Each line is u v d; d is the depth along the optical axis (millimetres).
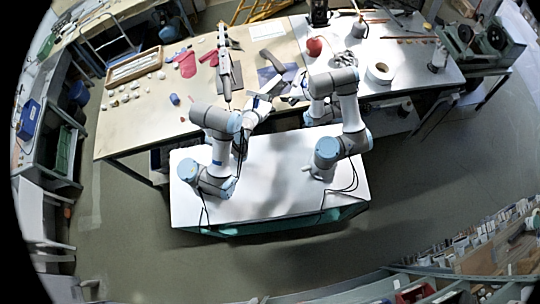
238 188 1044
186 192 1041
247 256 1736
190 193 1040
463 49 1320
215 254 1742
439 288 996
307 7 2685
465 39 1294
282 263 1713
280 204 1016
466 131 2046
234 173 1068
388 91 1216
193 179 865
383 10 1469
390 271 1516
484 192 1817
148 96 1256
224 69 1119
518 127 2051
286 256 1732
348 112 863
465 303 575
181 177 852
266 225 1675
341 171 1058
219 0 2828
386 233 1760
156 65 1292
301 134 1124
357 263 1691
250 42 1360
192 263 1714
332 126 1134
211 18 2682
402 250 1703
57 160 1647
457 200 1813
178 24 2420
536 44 2735
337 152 869
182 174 856
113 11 1777
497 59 1386
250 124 933
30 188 1221
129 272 1662
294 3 2722
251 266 1708
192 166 866
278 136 1124
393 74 1190
